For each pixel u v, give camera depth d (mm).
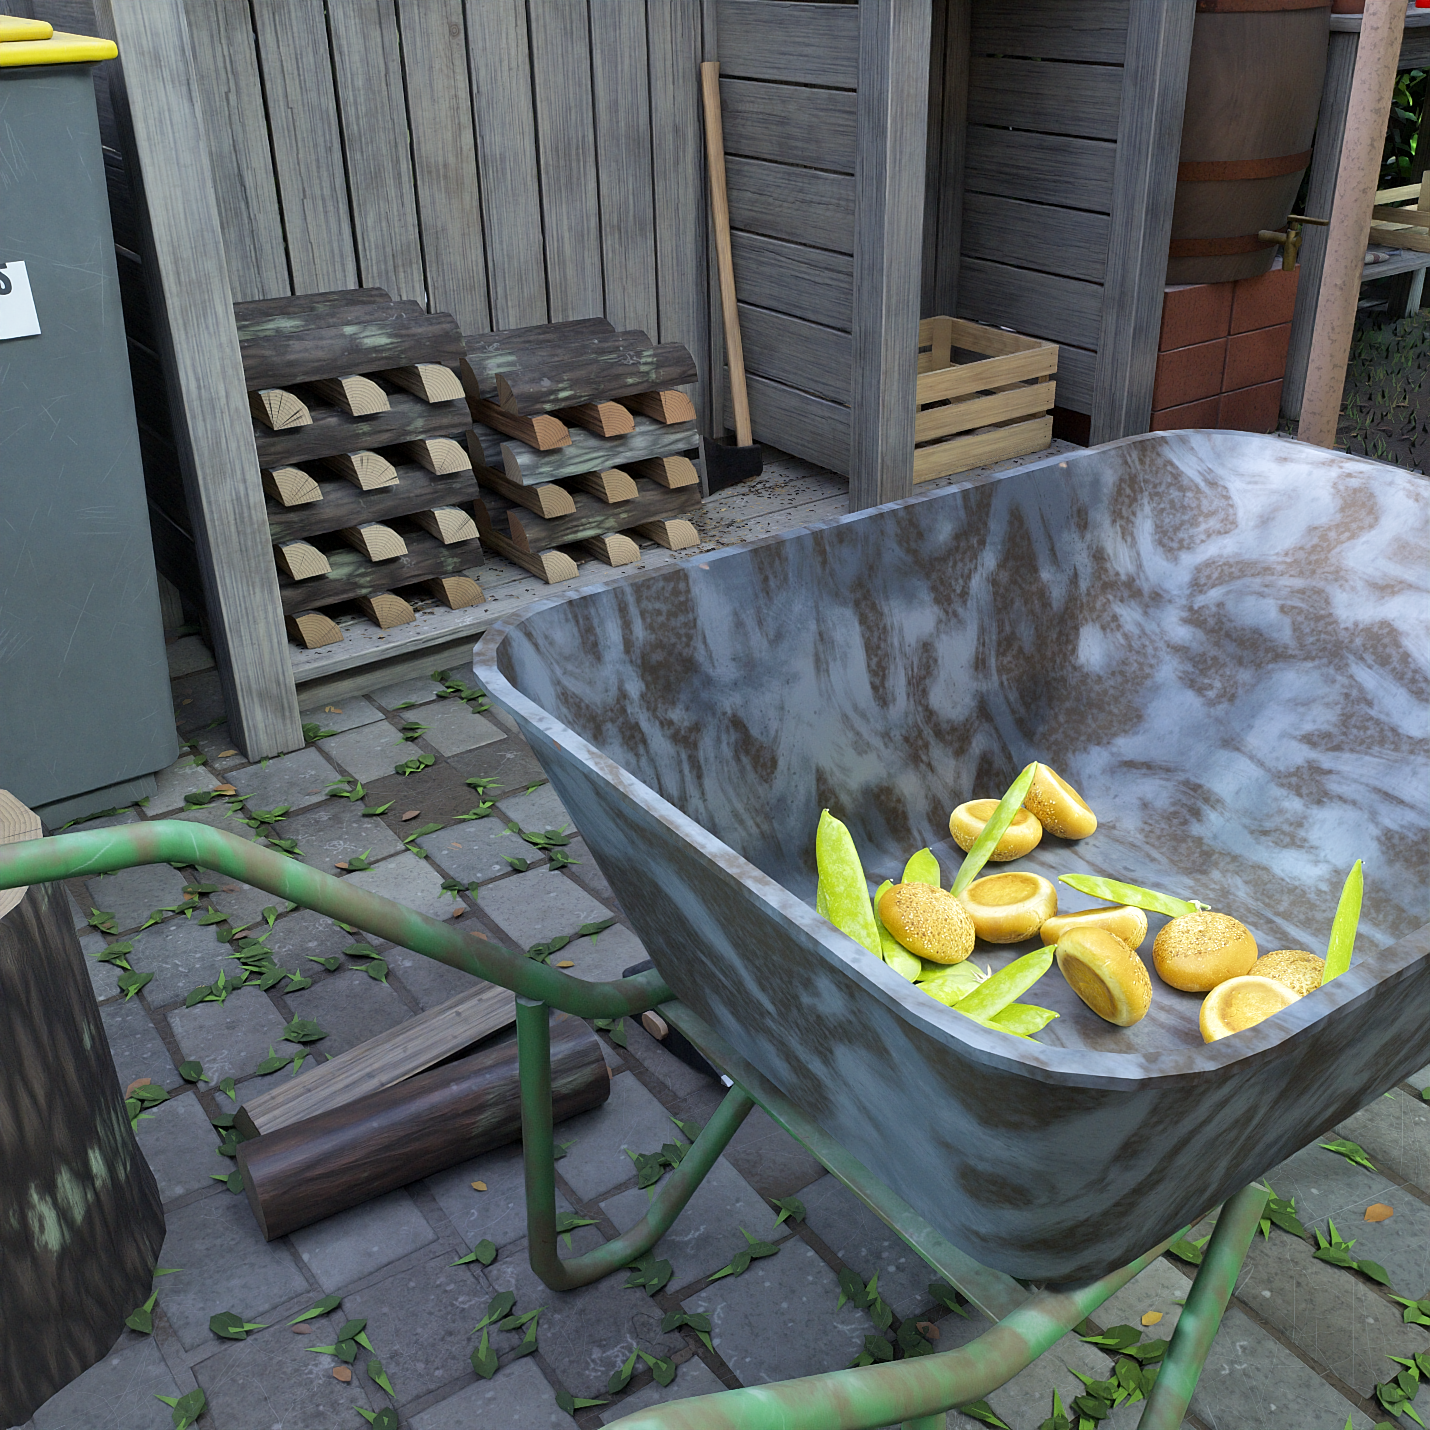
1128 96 2700
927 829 1296
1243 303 3143
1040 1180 759
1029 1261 846
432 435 2249
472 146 2507
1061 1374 1214
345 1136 1357
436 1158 1390
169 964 1715
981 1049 666
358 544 2278
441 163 2488
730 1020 1012
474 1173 1422
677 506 2556
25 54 1570
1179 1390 977
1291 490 1371
